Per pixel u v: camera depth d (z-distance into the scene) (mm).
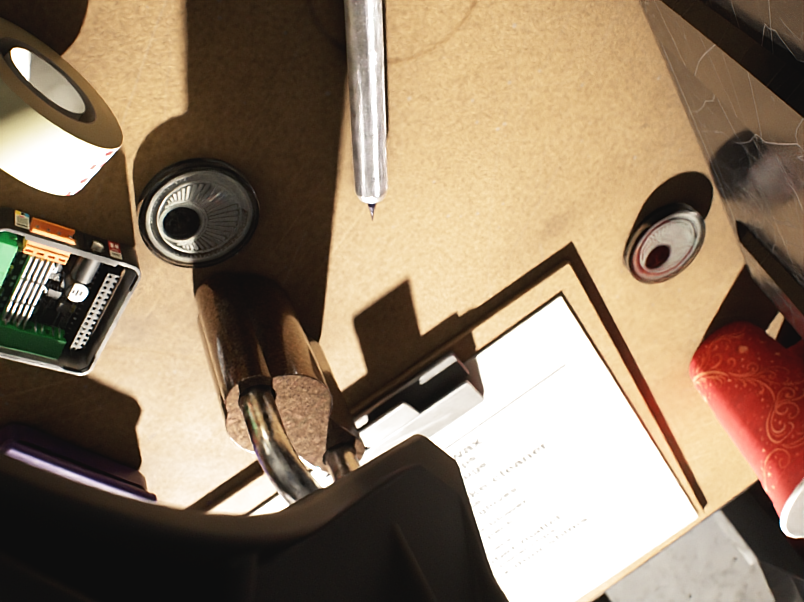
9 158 218
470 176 349
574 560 579
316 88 300
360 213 340
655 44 341
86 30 259
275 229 330
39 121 216
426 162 337
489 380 425
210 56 279
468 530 145
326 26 287
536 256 391
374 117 301
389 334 388
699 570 1690
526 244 384
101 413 355
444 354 402
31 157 221
